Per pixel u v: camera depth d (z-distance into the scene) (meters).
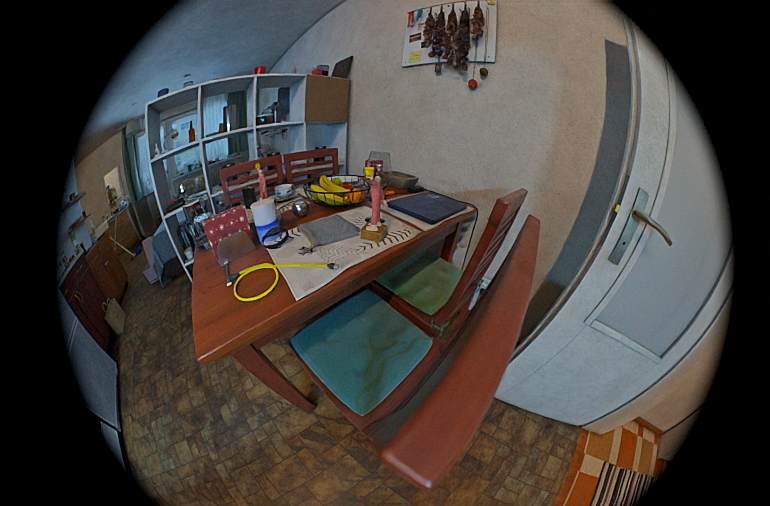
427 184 1.093
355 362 0.499
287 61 1.447
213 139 0.685
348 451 0.566
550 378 0.541
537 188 0.681
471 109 0.709
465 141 0.819
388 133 1.104
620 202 0.224
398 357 0.525
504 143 0.694
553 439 0.514
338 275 0.410
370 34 0.728
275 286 0.360
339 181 0.763
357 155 1.384
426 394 0.075
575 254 0.648
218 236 0.362
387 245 0.519
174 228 0.717
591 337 0.384
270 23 0.599
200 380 0.600
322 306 0.471
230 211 0.366
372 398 0.422
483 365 0.078
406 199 0.794
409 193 0.957
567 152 0.507
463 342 0.103
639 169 0.148
